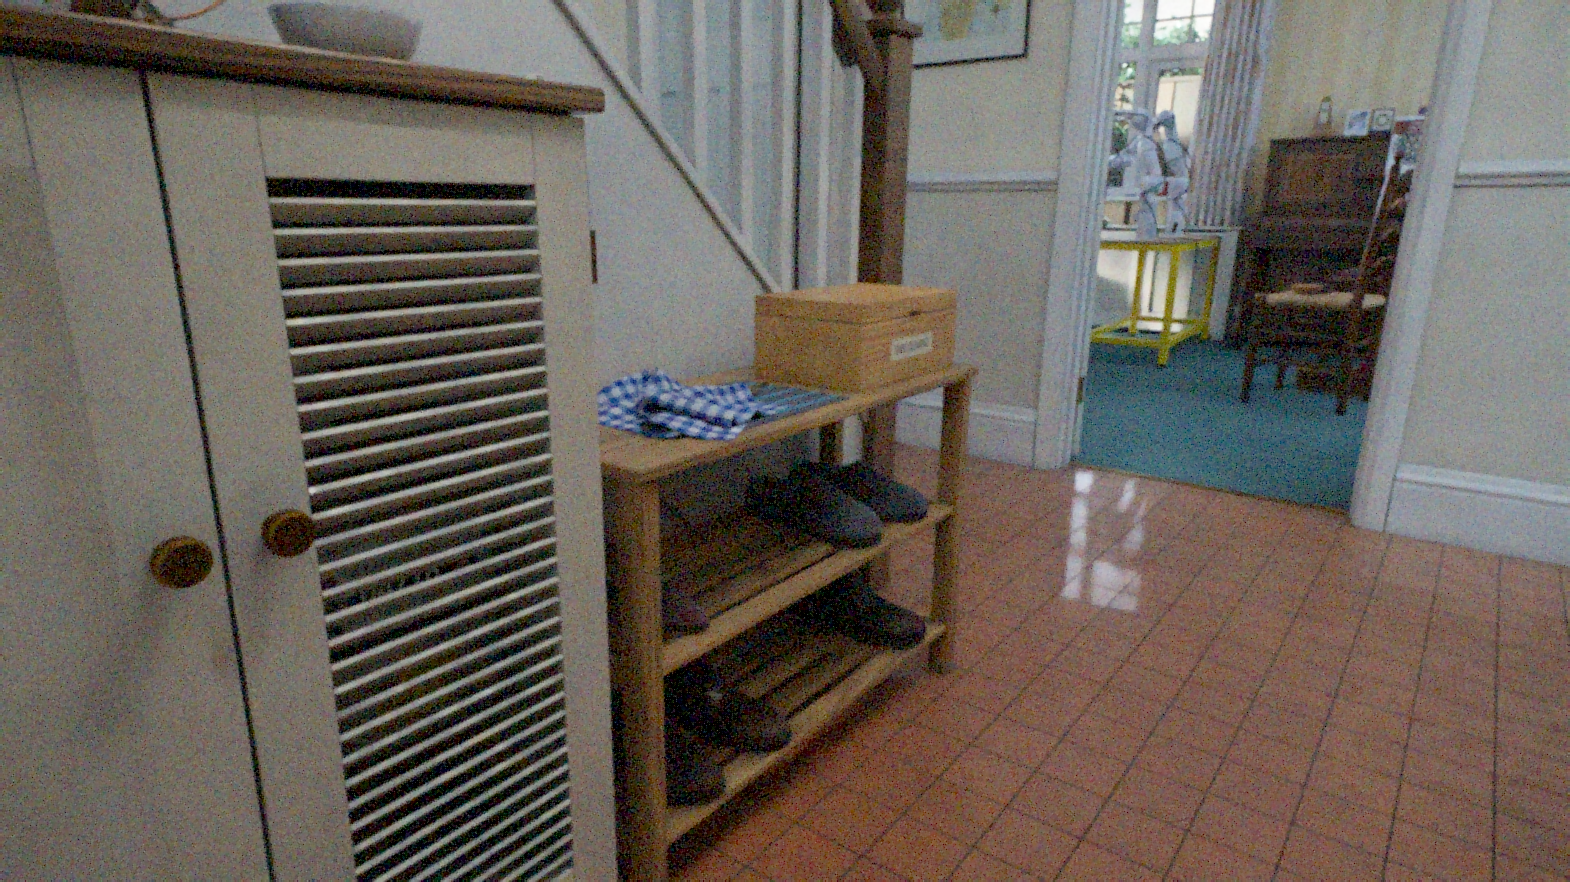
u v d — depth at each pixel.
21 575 0.563
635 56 1.299
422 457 0.971
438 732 1.162
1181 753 1.471
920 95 3.040
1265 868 1.224
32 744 0.580
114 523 0.591
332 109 0.655
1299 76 5.537
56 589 0.579
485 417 0.994
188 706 0.646
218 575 0.646
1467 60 2.181
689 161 1.423
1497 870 1.232
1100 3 2.650
